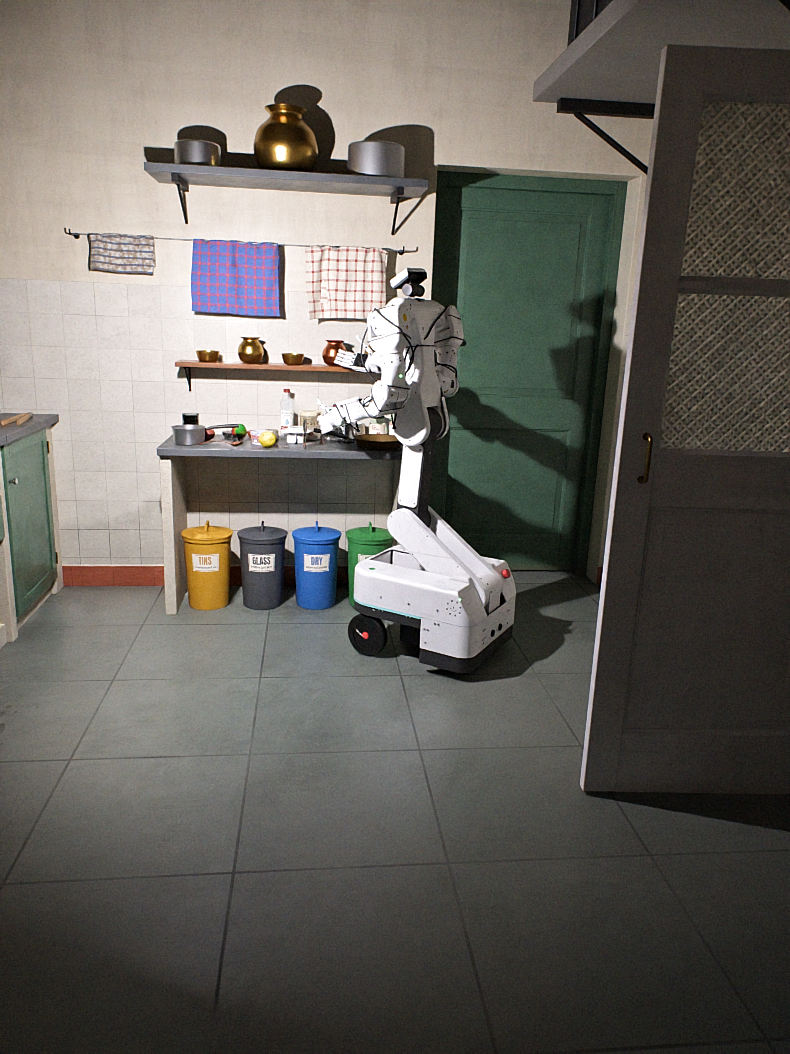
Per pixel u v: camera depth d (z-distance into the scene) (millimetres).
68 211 3580
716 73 1903
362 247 3650
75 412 3810
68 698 2875
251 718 2780
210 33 3460
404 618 3173
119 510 3956
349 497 4069
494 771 2511
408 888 1985
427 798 2357
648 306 2036
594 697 2322
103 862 2038
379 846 2136
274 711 2835
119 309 3711
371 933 1837
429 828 2219
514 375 4225
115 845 2103
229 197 3637
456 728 2765
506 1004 1663
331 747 2613
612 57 2882
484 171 3835
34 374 3745
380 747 2625
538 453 4353
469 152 3701
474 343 4157
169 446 3504
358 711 2857
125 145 3536
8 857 2046
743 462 2155
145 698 2895
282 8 3466
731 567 2236
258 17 3464
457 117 3656
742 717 2361
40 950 1758
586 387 4283
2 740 2586
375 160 3390
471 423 4265
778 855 2169
